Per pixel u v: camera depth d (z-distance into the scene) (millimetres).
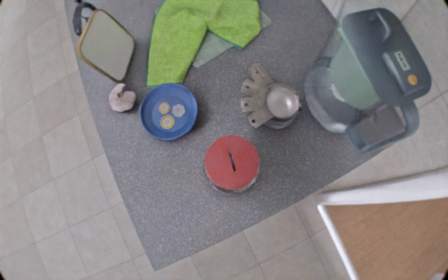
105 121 563
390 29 296
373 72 312
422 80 296
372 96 350
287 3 619
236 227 508
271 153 538
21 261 1340
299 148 538
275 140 544
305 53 586
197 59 587
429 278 1241
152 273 1331
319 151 536
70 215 1408
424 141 492
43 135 1522
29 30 1724
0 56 1692
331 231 1351
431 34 358
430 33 360
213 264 1337
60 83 1598
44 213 1412
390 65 304
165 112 554
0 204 1426
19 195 1439
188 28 581
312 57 583
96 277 1327
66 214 1410
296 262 1325
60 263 1344
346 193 979
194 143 547
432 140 465
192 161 539
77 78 1599
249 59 585
